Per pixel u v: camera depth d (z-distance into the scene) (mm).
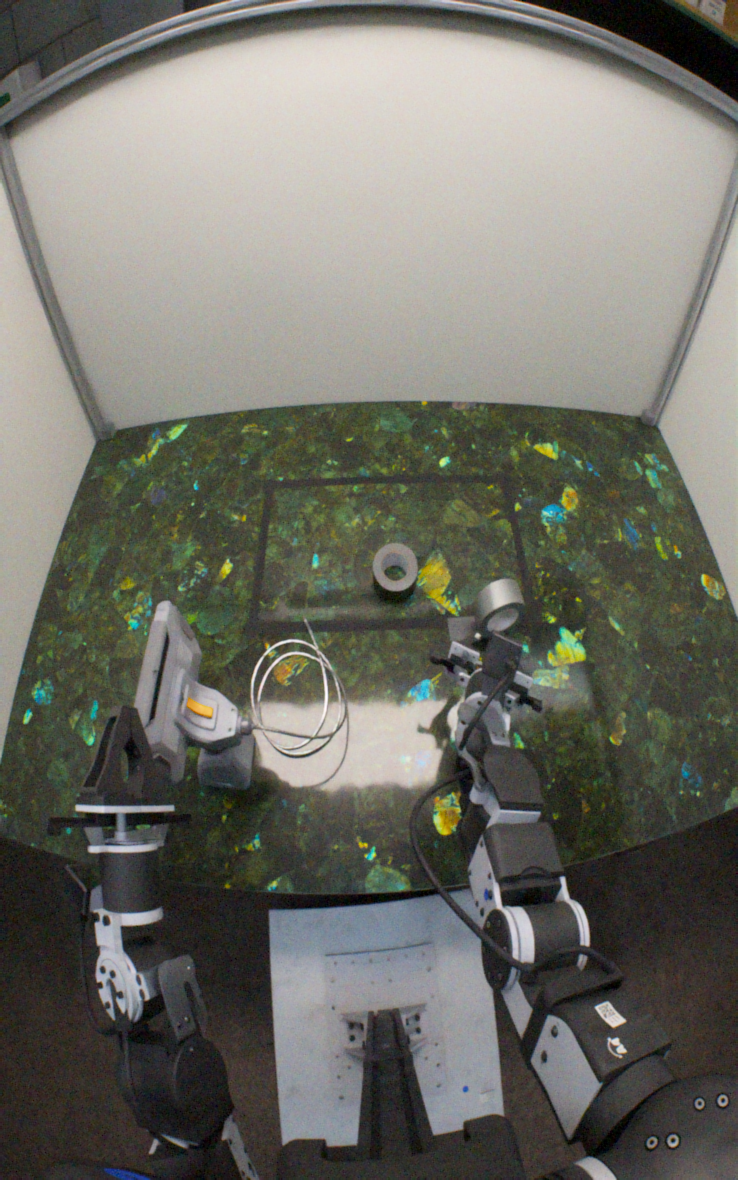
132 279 770
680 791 624
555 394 1047
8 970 927
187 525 884
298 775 658
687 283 785
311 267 813
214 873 582
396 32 500
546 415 1057
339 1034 647
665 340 904
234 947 1094
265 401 1041
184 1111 215
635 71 489
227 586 815
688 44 745
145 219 686
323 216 739
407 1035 623
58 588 810
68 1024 894
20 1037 823
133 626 772
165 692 463
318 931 747
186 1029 260
